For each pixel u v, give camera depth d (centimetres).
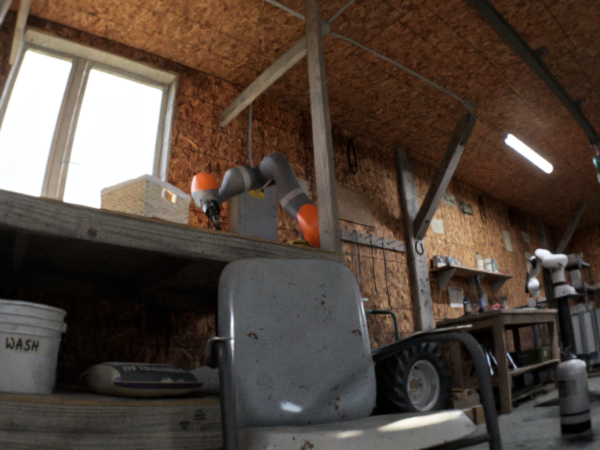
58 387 144.4
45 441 85.0
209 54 271.5
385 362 256.0
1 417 79.8
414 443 62.2
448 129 382.5
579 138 400.4
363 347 120.1
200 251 131.8
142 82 267.0
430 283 389.5
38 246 140.3
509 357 369.3
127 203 141.0
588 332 508.6
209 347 93.4
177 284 209.0
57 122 219.2
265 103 319.9
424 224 380.8
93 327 193.5
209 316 238.9
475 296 439.1
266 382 108.2
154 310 218.4
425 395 265.8
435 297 388.5
